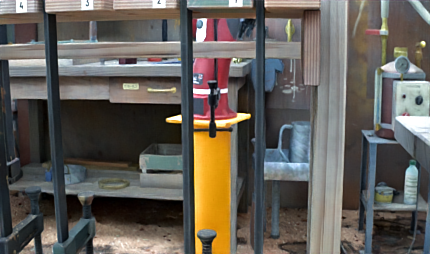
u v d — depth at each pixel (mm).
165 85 2487
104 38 3264
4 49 1073
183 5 559
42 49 1059
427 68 2976
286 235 2782
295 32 2732
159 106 3264
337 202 688
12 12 578
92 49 1041
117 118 3318
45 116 3398
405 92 2387
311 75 549
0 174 636
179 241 2733
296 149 2547
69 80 2585
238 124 3082
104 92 2564
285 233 2809
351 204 3151
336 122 674
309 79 550
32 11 574
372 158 2491
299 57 979
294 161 2556
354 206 3151
